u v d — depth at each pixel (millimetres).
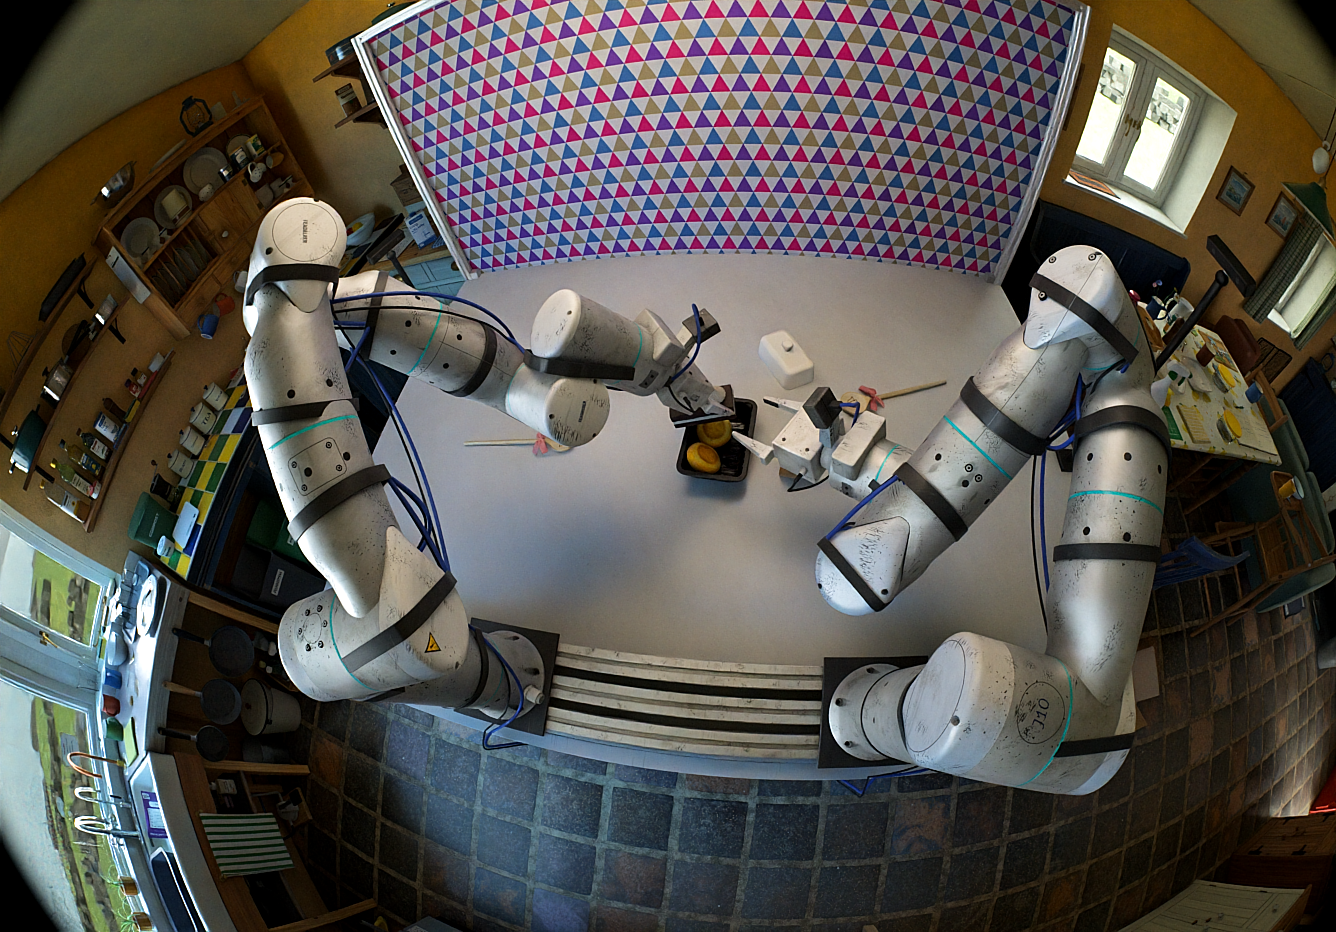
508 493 908
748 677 658
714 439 879
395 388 2122
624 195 1088
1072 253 279
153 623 723
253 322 311
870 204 1012
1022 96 595
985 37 501
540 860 1175
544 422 525
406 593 327
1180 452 1621
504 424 1002
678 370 666
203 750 773
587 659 696
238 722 1285
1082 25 335
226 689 977
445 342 475
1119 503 247
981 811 1082
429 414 1054
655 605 765
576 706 687
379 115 1307
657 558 808
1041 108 599
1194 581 1260
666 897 1089
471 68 715
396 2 830
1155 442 236
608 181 1049
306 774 1293
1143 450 240
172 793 504
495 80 757
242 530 1522
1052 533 727
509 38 655
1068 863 838
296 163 1310
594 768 1359
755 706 628
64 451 483
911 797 1175
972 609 687
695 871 1136
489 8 571
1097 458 277
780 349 956
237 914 379
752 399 961
